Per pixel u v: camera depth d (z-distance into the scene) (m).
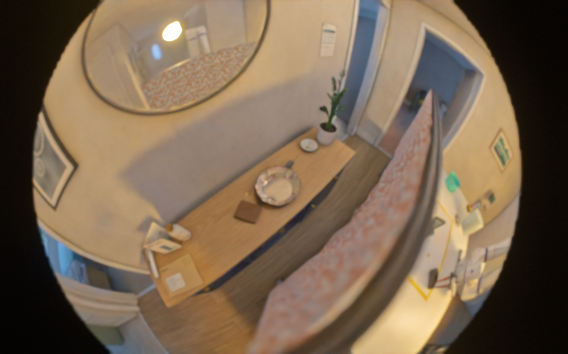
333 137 0.918
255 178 0.840
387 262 0.137
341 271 0.188
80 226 0.205
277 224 0.693
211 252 0.605
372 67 1.317
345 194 1.677
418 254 0.114
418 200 0.171
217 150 0.658
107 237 0.363
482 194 0.602
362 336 0.071
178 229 0.547
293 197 0.739
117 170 0.331
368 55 1.409
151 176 0.468
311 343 0.088
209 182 0.747
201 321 0.854
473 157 0.701
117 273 0.901
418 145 0.319
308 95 0.856
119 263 0.465
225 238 0.649
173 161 0.516
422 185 0.199
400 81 1.233
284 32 0.453
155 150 0.429
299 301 0.193
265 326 0.162
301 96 0.819
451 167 1.095
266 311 0.261
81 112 0.129
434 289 0.385
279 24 0.411
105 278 0.663
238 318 0.929
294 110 0.864
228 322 0.891
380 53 1.122
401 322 0.337
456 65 1.072
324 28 0.534
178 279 0.503
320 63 0.721
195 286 0.497
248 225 0.689
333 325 0.100
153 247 0.476
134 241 0.526
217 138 0.616
